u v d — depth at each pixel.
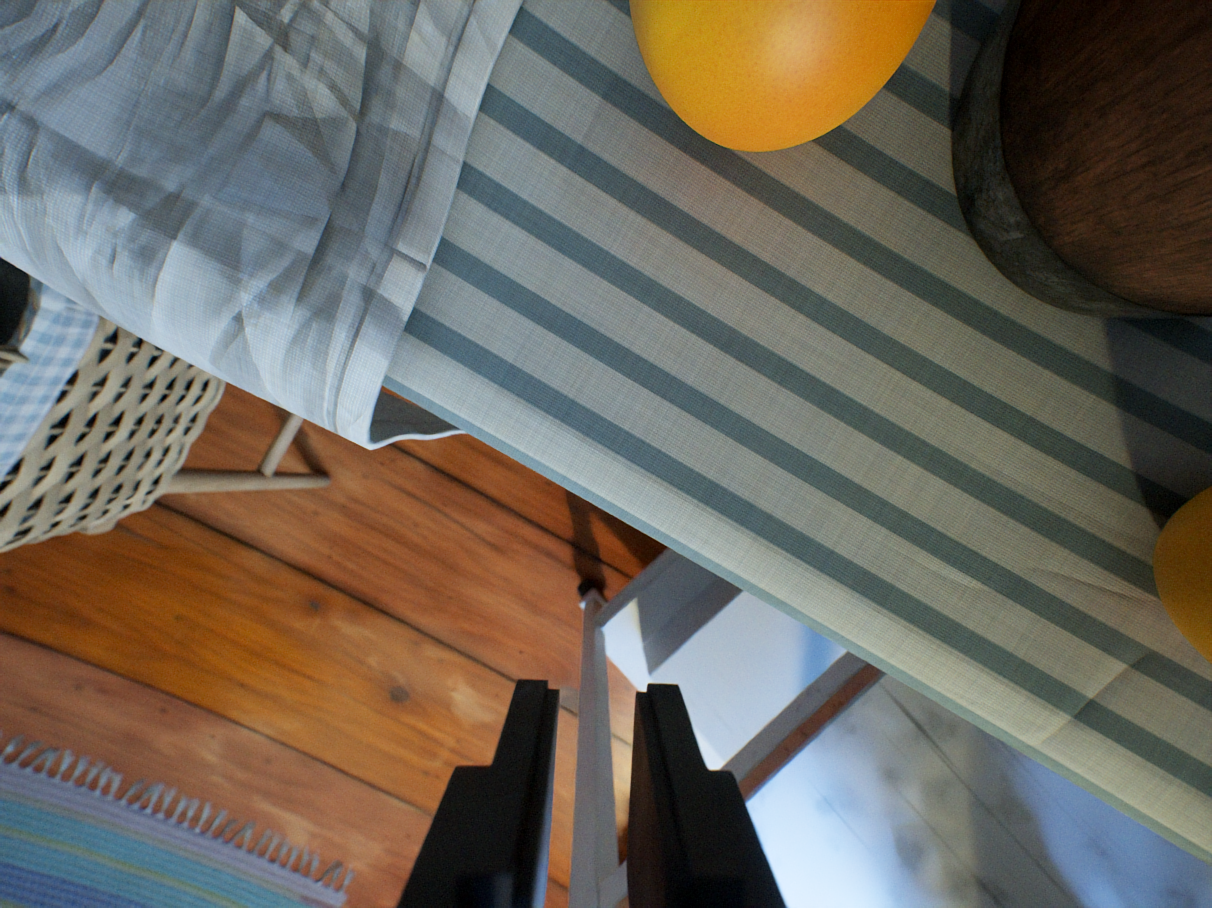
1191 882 0.332
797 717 0.343
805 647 0.728
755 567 0.168
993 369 0.168
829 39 0.110
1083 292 0.149
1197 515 0.149
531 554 1.024
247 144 0.149
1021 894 0.329
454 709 1.028
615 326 0.162
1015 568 0.171
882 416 0.167
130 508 0.534
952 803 0.325
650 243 0.161
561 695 1.038
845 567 0.168
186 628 0.997
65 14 0.149
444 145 0.152
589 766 0.480
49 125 0.147
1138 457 0.172
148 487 0.530
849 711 0.320
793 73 0.114
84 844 0.999
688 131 0.161
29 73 0.147
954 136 0.162
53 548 0.981
